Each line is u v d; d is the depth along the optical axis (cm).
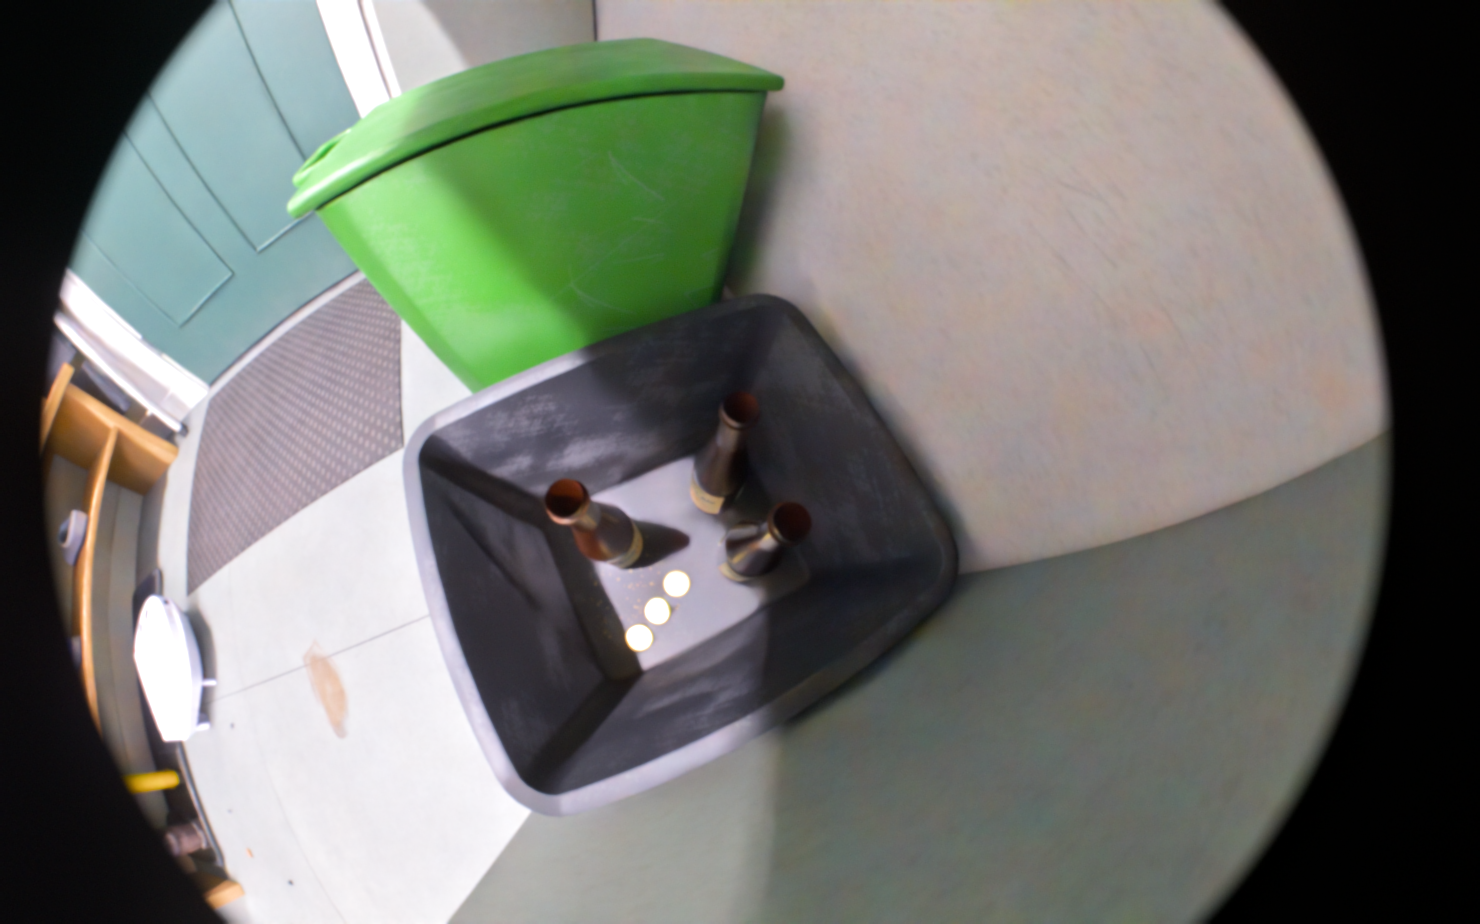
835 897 5.5
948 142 14.1
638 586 41.1
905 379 27.3
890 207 20.6
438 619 17.0
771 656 25.0
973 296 18.4
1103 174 7.7
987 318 18.2
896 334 26.1
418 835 22.3
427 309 18.3
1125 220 8.0
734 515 45.8
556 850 11.7
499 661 19.7
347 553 36.5
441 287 17.7
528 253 19.5
